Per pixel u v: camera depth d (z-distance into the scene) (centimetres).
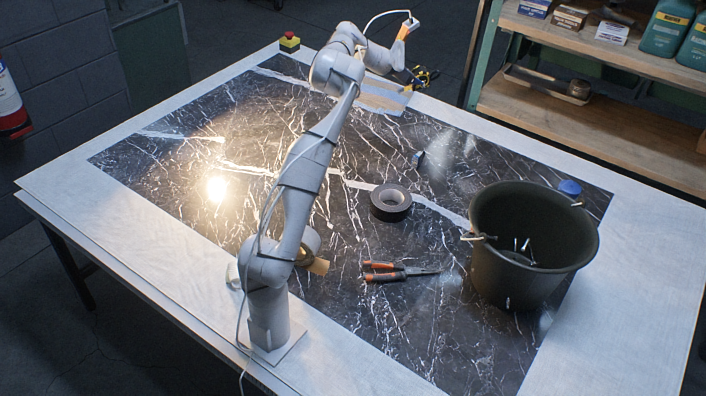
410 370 123.5
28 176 164.3
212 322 129.8
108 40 237.0
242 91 207.0
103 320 207.4
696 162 187.2
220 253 146.1
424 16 433.8
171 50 290.4
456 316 135.2
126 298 215.5
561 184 164.2
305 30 402.4
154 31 275.3
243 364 122.4
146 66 280.7
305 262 142.5
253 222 155.4
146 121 189.0
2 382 186.4
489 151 187.7
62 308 210.2
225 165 173.6
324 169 106.8
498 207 142.1
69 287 217.8
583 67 228.6
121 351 198.1
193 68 351.8
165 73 293.8
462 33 414.6
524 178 177.7
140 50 273.0
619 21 184.0
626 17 181.9
